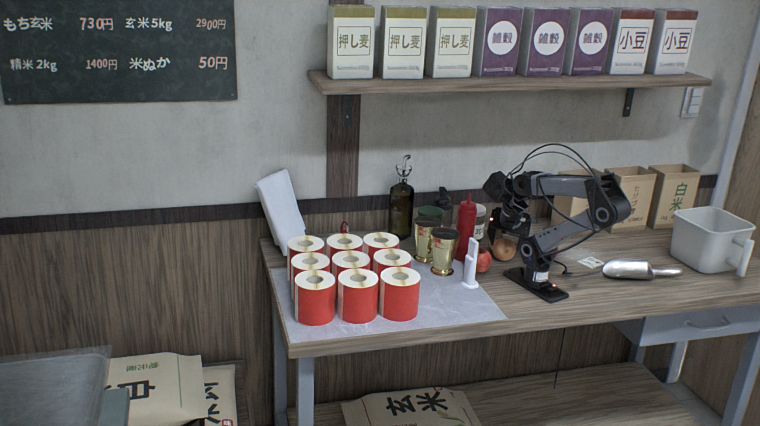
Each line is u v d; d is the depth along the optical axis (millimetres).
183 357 2022
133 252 2037
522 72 1994
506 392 2442
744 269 1953
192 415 1799
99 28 1767
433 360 2492
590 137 2289
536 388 2470
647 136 2346
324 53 1950
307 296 1637
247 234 2108
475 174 2232
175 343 2193
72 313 2063
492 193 1906
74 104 1832
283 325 1670
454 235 1946
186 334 2191
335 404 2345
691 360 2778
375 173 2138
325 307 1657
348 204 2150
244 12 1850
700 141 2412
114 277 2053
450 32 1870
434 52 1882
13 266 1961
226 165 2005
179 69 1858
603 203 1633
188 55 1849
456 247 1908
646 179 2212
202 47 1851
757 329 2046
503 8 1892
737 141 2440
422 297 1820
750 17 2265
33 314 2033
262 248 2056
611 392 2465
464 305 1790
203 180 2005
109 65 1808
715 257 1984
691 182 2260
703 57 2279
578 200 2165
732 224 2075
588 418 2329
